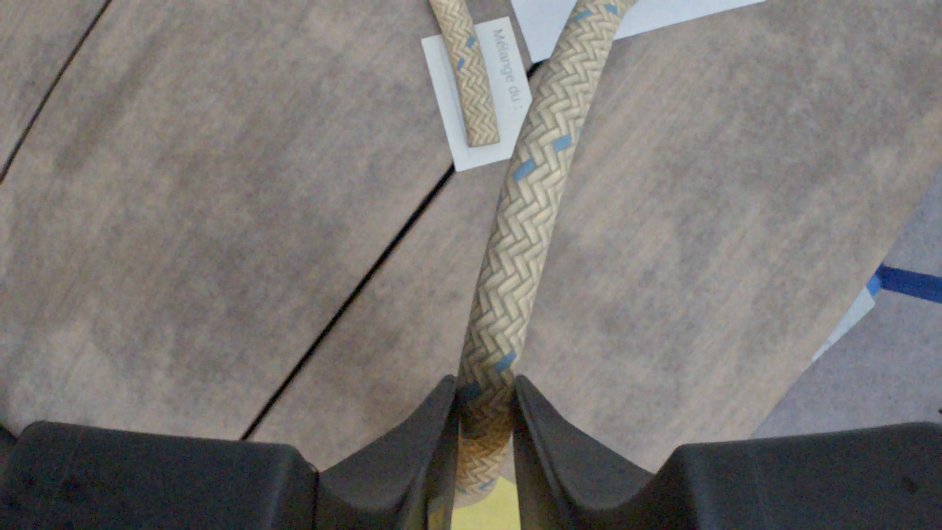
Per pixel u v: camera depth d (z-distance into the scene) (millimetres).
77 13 237
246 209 244
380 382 249
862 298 840
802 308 243
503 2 234
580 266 243
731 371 246
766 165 238
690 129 237
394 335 247
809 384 1107
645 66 236
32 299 250
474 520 253
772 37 233
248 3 236
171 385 252
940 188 1066
